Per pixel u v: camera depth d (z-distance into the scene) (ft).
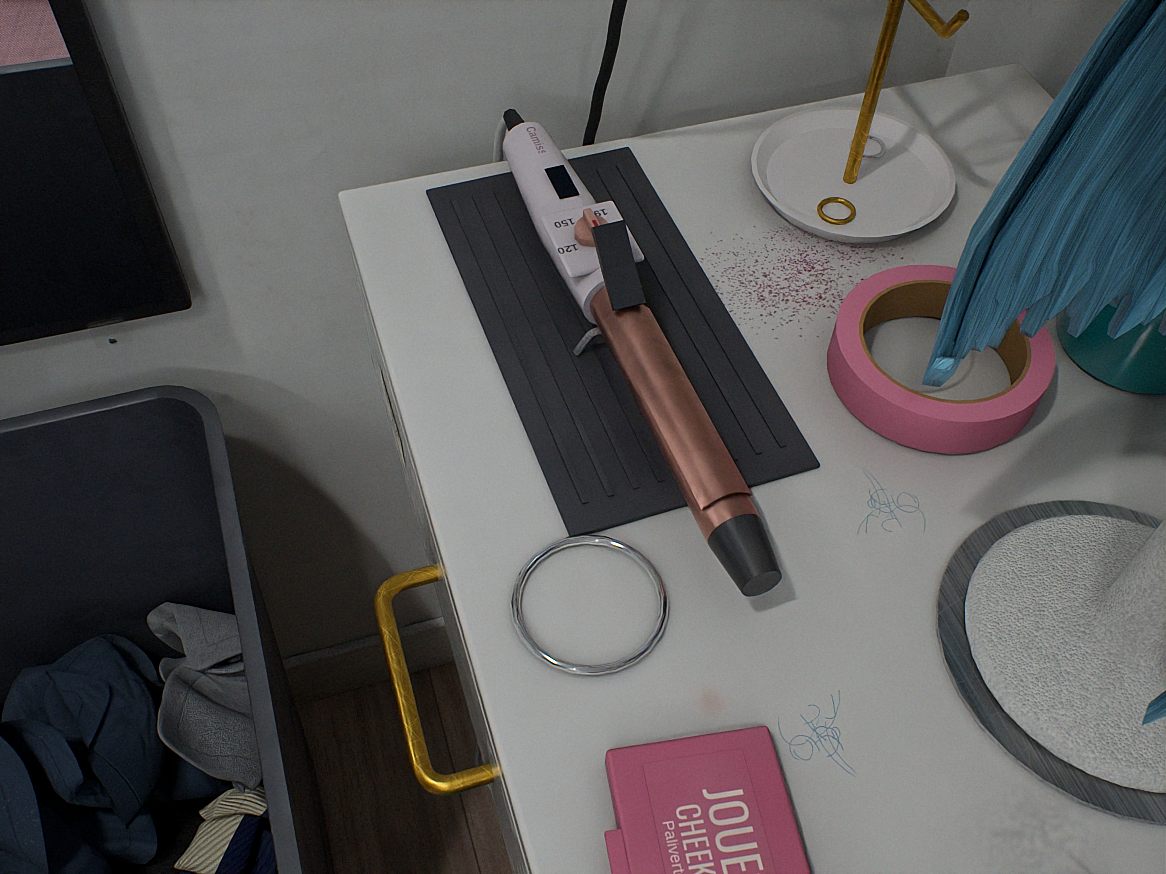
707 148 2.233
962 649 1.560
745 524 1.537
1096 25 2.260
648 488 1.717
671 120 2.622
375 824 3.871
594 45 2.403
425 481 1.730
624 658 1.538
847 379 1.793
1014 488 1.741
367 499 3.375
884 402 1.741
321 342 2.822
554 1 2.294
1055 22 2.369
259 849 2.934
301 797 2.867
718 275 2.016
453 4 2.231
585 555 1.653
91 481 2.756
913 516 1.705
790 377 1.871
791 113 2.306
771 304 1.974
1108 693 1.475
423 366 1.872
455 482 1.729
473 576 1.628
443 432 1.788
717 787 1.402
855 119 2.253
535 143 2.046
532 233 2.060
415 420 1.802
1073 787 1.445
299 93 2.277
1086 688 1.481
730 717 1.503
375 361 2.248
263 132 2.320
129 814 2.789
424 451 1.765
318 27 2.182
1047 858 1.400
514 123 2.143
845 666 1.552
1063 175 1.174
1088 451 1.787
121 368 2.688
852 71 2.678
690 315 1.941
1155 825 1.428
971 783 1.455
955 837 1.413
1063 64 2.374
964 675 1.536
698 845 1.359
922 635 1.583
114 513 2.863
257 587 2.994
